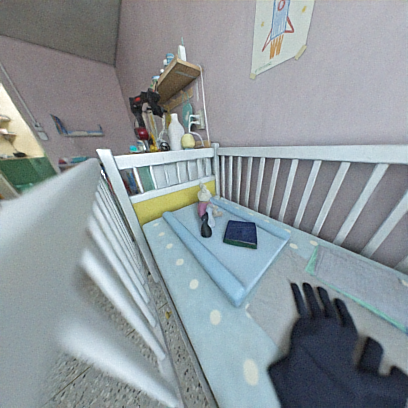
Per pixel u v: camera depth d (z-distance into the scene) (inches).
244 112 25.24
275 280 13.81
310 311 11.19
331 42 14.36
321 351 8.54
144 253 28.64
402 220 14.45
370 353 8.59
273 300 12.11
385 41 11.94
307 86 17.03
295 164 19.98
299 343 8.99
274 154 21.78
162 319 26.87
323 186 19.12
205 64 28.93
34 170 107.12
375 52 12.50
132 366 4.71
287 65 17.93
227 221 23.57
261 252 16.62
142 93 36.94
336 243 19.06
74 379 20.37
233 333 10.18
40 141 80.69
